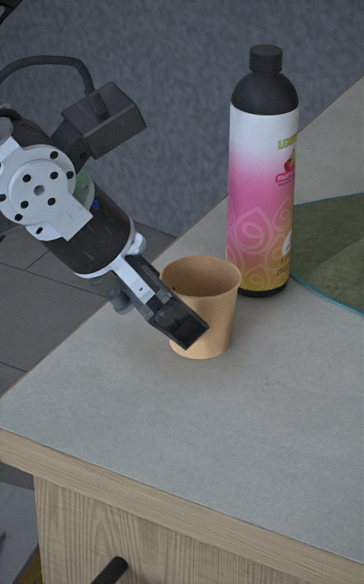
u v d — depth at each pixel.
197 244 1.163
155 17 2.693
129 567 0.967
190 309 0.954
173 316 0.889
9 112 0.873
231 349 1.030
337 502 0.880
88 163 3.009
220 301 0.988
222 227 1.189
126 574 0.973
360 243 1.124
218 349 1.018
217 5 2.582
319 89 2.523
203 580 0.932
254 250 1.063
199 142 2.773
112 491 0.915
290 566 0.863
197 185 2.832
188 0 2.620
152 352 1.025
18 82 3.033
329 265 1.114
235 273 1.015
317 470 0.908
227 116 2.695
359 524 0.862
